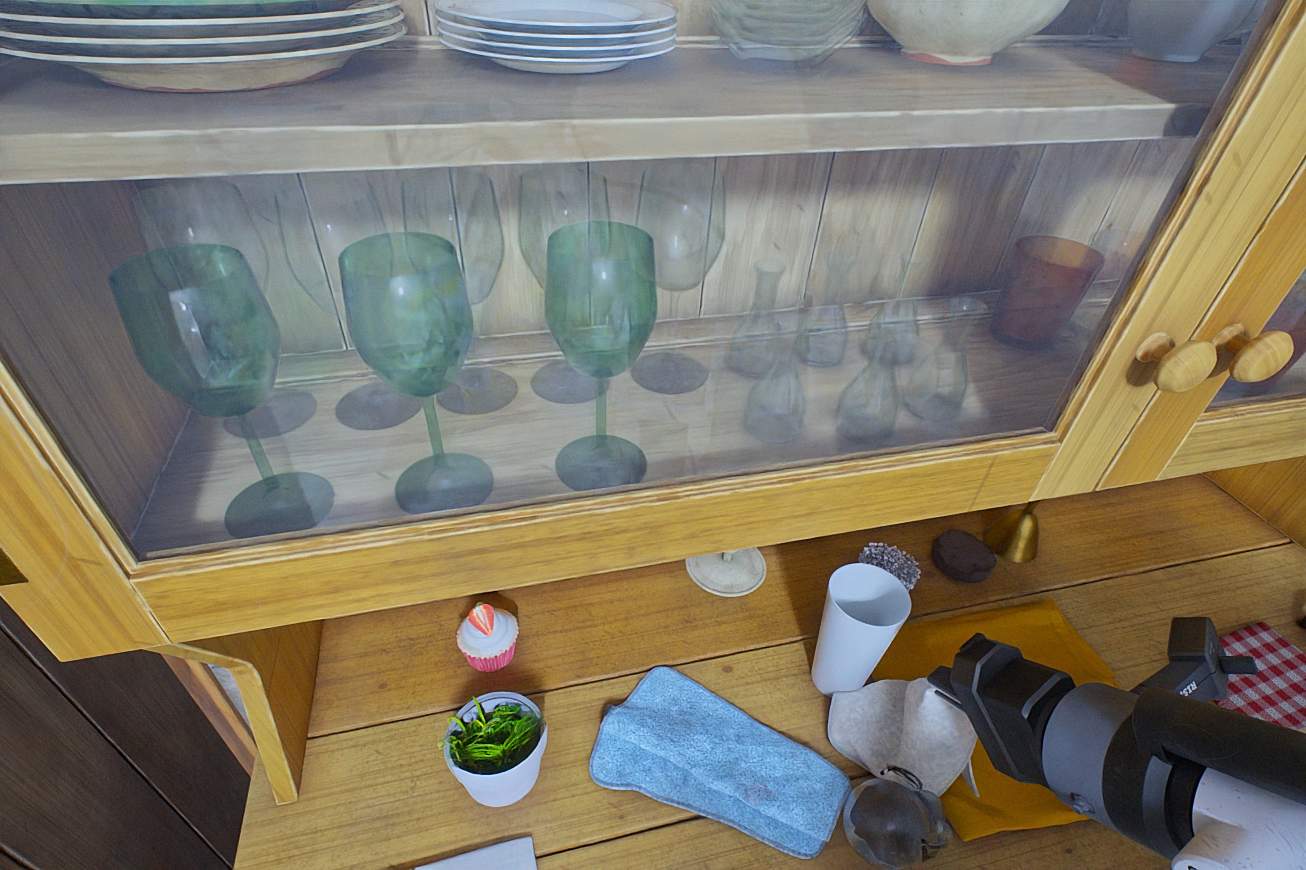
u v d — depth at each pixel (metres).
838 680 0.709
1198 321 0.406
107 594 0.339
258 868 0.591
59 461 0.292
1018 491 0.474
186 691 0.792
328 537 0.358
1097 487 0.496
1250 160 0.339
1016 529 0.890
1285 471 0.945
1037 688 0.476
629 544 0.411
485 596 0.831
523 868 0.589
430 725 0.698
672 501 0.396
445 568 0.386
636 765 0.663
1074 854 0.620
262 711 0.593
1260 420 0.491
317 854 0.601
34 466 0.287
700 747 0.672
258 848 0.603
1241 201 0.355
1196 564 0.909
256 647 0.583
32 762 0.527
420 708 0.713
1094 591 0.866
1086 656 0.781
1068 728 0.439
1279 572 0.902
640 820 0.632
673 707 0.717
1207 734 0.359
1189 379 0.388
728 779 0.646
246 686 0.581
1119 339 0.401
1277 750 0.332
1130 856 0.620
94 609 0.343
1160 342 0.403
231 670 0.565
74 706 0.591
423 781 0.654
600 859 0.605
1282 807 0.340
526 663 0.759
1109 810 0.410
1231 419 0.481
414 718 0.705
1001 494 0.472
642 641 0.787
